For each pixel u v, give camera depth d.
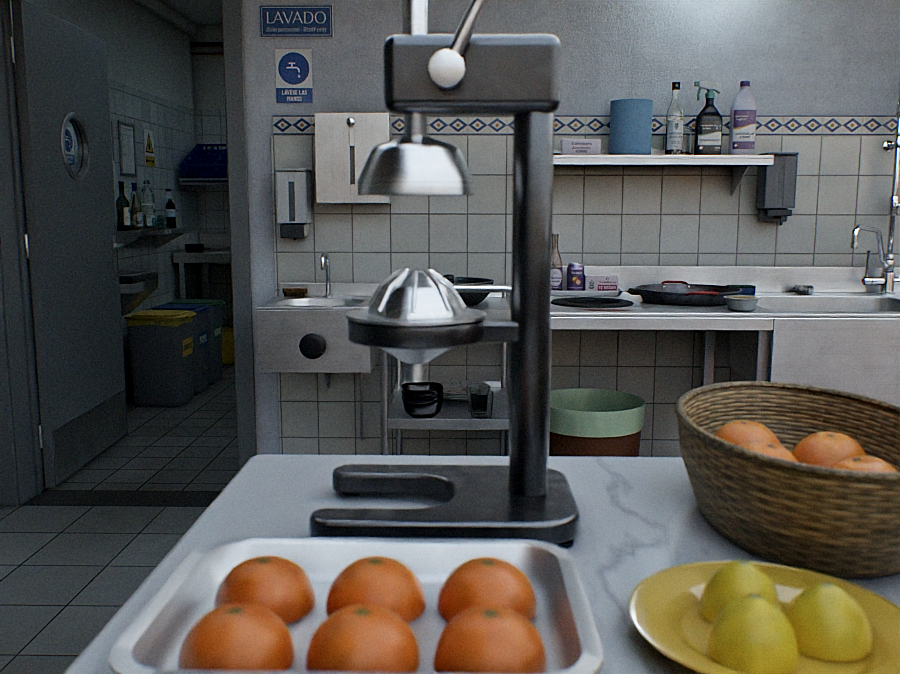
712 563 0.704
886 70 3.261
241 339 3.445
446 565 0.712
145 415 5.128
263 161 3.353
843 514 0.679
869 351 2.711
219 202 7.051
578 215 3.355
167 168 6.334
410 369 0.829
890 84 3.268
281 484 0.962
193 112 6.929
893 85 3.268
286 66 3.294
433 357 0.821
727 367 3.435
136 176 5.706
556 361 3.443
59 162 3.821
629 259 3.377
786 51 3.257
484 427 2.798
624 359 3.437
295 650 0.598
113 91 5.361
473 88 0.774
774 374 2.727
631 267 3.365
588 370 3.446
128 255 5.611
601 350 3.433
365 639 0.551
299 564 0.714
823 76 3.268
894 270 3.349
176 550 0.776
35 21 3.593
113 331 4.459
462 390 3.233
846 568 0.708
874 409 0.922
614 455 2.884
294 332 3.038
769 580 0.633
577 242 3.370
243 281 3.410
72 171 3.948
